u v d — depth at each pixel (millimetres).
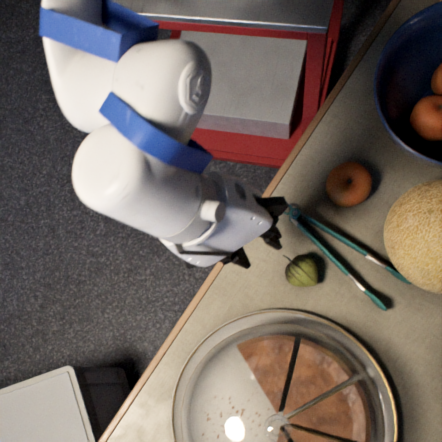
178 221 532
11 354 1762
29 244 1796
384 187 847
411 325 813
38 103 1855
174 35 1605
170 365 890
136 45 488
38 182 1817
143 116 465
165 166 485
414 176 838
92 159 484
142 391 896
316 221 841
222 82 1446
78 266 1745
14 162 1848
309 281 823
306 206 871
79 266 1745
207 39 1471
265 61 1425
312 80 1029
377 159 855
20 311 1773
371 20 1624
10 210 1829
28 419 1273
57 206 1790
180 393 870
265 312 850
